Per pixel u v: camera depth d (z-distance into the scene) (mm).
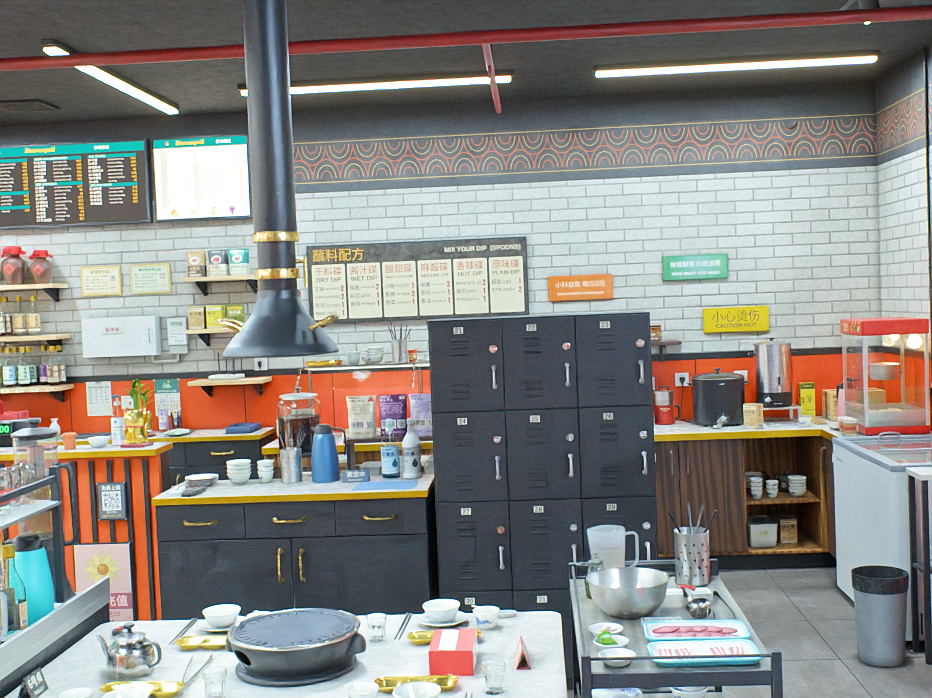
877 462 5239
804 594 6050
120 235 7372
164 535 4757
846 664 4913
